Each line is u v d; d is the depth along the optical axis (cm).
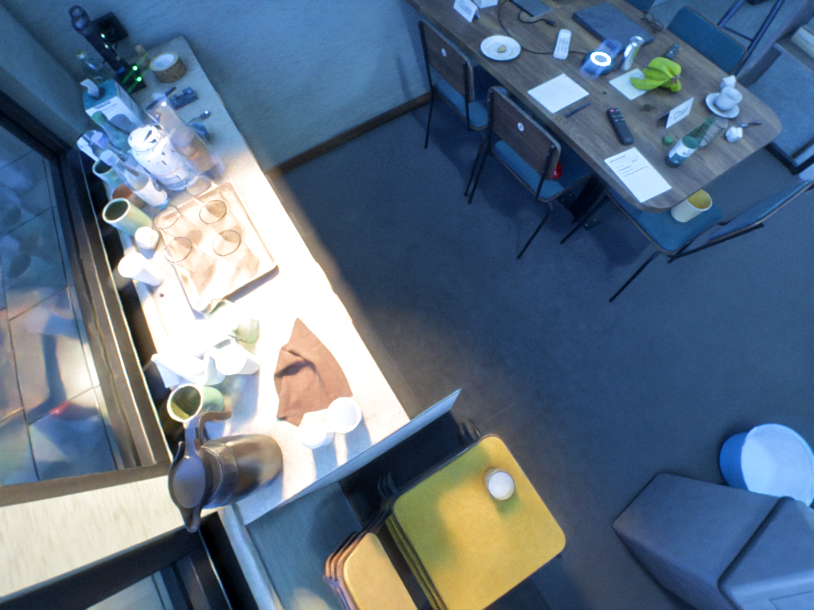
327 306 81.9
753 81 217.9
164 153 84.9
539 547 90.6
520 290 175.4
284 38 144.6
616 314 169.0
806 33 166.5
